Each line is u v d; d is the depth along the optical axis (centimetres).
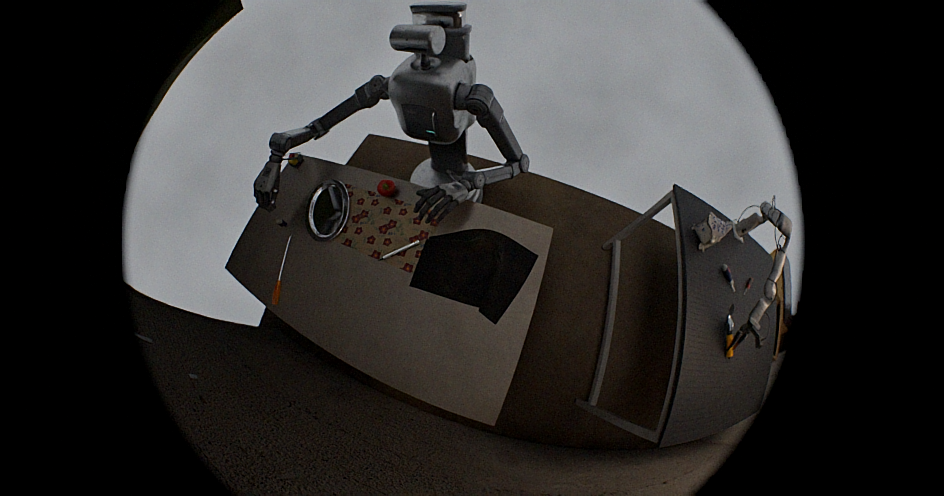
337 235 92.4
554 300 158.1
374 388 133.5
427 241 90.2
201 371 41.1
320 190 101.2
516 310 80.9
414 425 101.6
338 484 37.7
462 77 85.6
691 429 46.0
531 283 84.8
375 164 207.5
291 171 108.4
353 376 136.4
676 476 45.9
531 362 141.6
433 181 164.0
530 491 59.9
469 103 85.9
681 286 76.0
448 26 71.5
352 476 44.5
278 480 25.7
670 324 145.9
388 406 114.1
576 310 154.8
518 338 77.0
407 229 93.3
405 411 115.4
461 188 88.3
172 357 30.6
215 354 57.9
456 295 83.0
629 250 172.9
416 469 62.0
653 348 139.6
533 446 109.7
